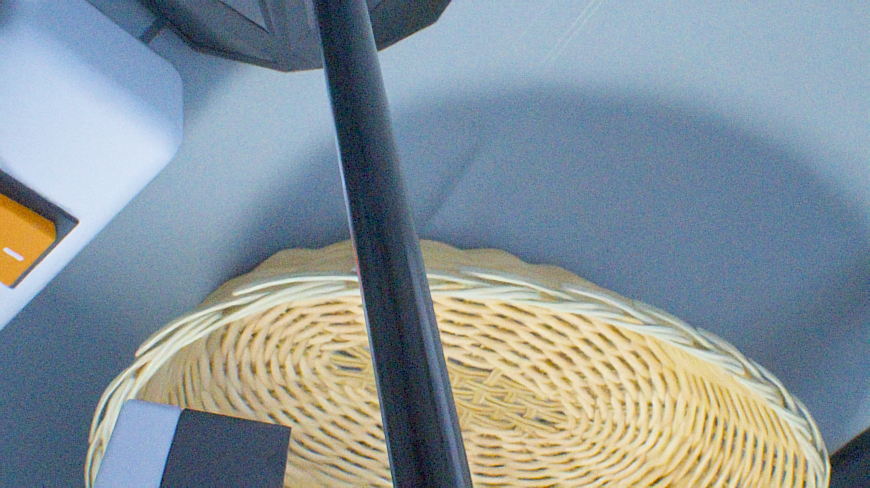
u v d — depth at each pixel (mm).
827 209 461
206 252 434
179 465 122
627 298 446
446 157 427
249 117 409
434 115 418
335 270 384
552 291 388
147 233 427
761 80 428
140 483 119
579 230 451
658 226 454
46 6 356
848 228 467
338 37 207
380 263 169
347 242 427
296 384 465
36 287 386
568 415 493
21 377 451
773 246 466
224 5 366
